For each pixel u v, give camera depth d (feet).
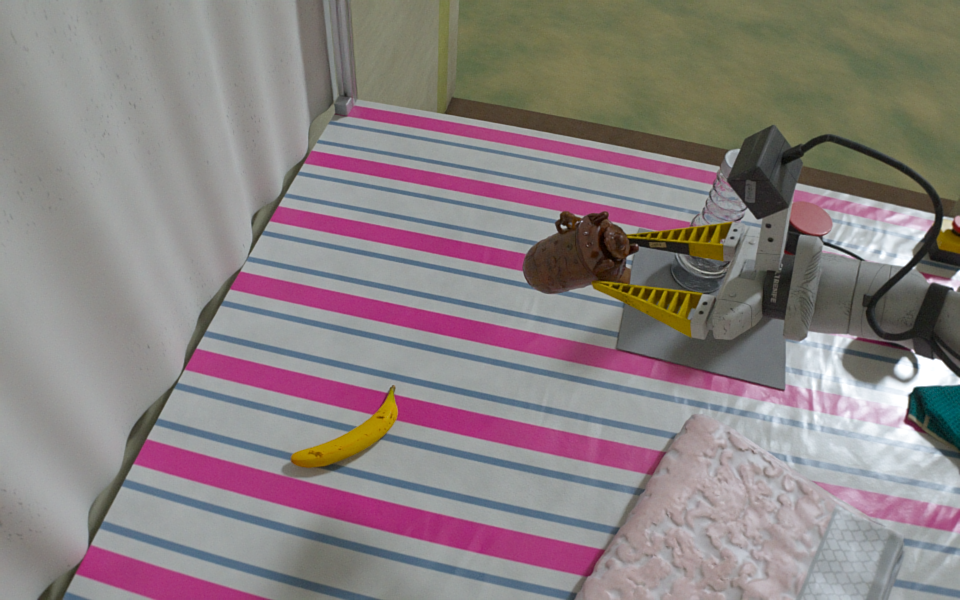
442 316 3.638
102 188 2.480
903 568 2.904
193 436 3.116
